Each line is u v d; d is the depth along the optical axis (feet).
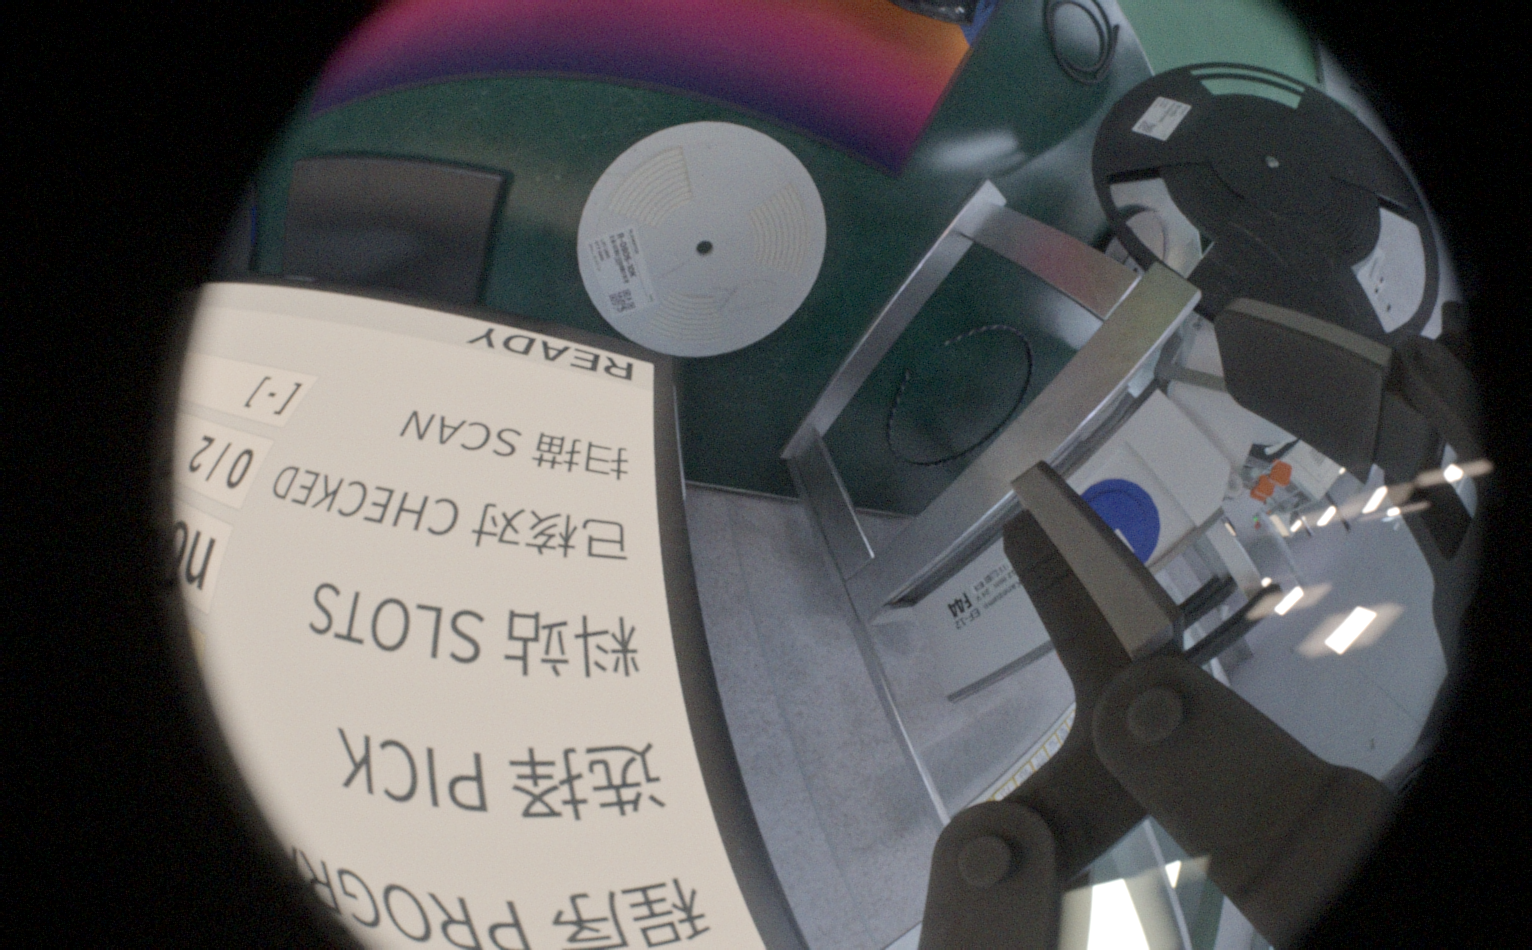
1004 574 0.818
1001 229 0.806
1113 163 0.639
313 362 0.166
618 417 0.482
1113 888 2.106
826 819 0.813
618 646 0.291
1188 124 0.427
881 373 1.272
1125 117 0.575
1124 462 0.651
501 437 0.341
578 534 0.338
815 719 1.044
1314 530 13.711
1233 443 0.496
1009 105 0.643
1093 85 0.576
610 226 0.623
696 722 0.286
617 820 0.188
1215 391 0.530
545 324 0.512
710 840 0.213
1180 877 1.480
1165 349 0.594
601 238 0.633
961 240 0.936
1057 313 1.305
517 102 0.340
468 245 0.484
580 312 0.765
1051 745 1.042
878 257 0.941
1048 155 0.777
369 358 0.243
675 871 0.179
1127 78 0.535
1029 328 1.325
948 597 0.924
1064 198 0.906
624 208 0.611
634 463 0.448
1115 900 1.860
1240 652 10.679
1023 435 0.727
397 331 0.293
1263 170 0.301
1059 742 1.082
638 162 0.545
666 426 0.534
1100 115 0.663
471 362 0.366
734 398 1.145
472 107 0.287
